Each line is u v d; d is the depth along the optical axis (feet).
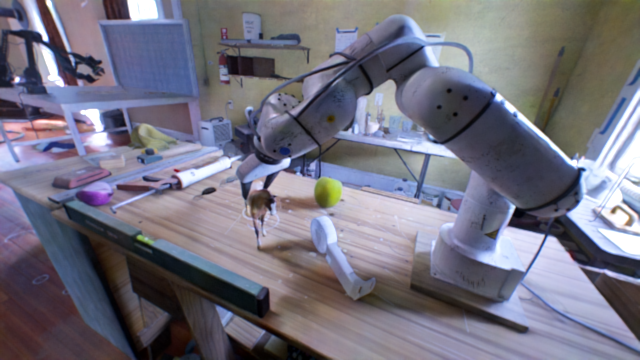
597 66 4.818
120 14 10.522
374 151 8.326
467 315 1.374
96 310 3.081
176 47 9.189
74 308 3.853
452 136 0.892
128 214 2.062
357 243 1.905
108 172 2.702
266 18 8.192
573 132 5.084
